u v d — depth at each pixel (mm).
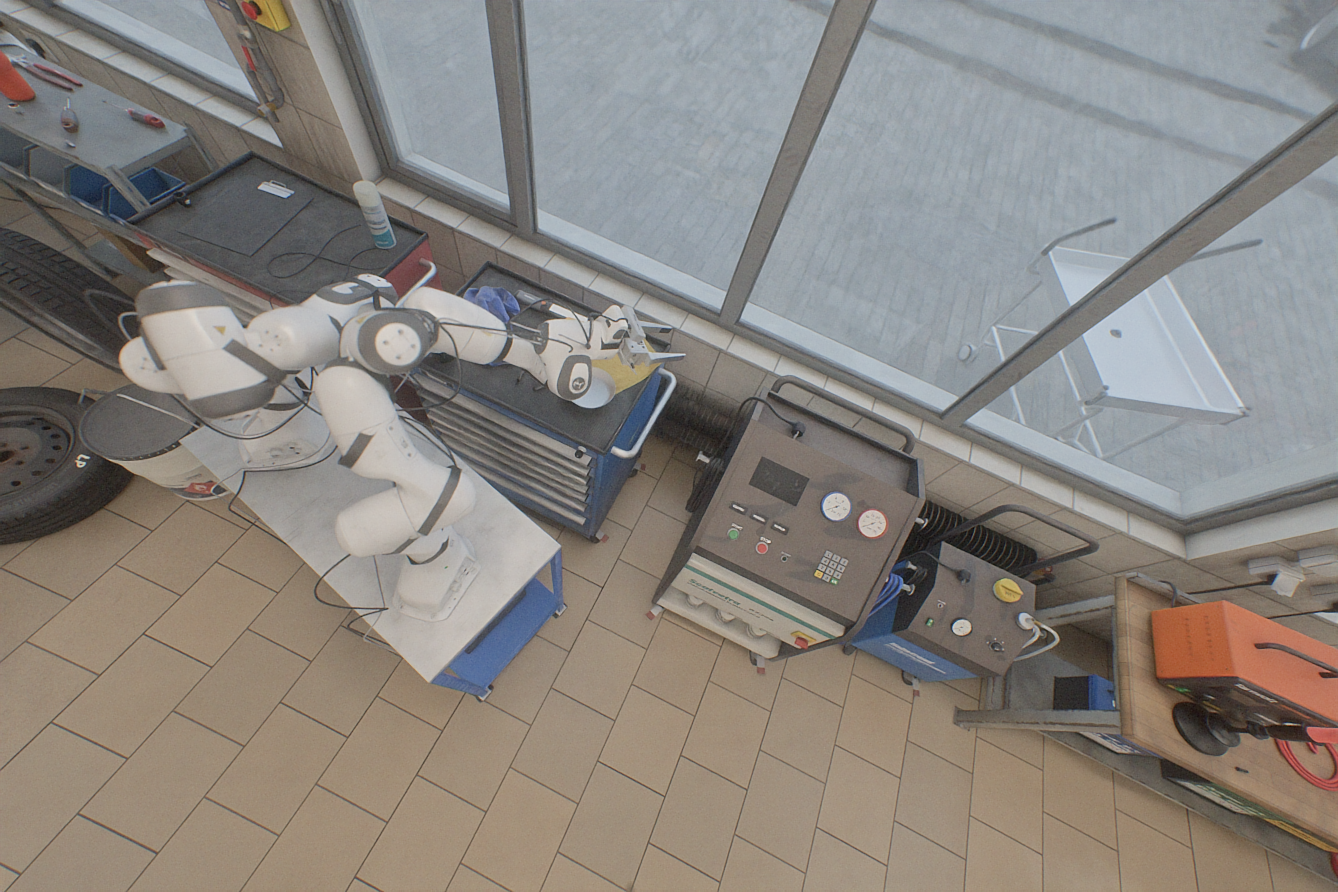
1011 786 2128
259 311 1663
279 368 864
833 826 1961
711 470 1567
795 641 1644
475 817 1807
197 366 786
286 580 2064
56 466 2009
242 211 1681
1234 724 1559
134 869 1644
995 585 1784
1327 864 1980
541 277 2100
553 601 1974
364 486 1348
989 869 1983
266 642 1956
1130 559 1982
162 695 1842
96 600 1946
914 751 2129
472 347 980
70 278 1907
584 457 1521
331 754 1829
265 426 1261
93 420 1855
